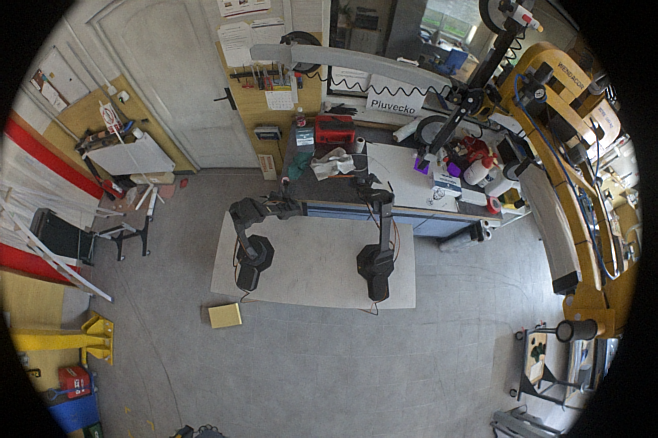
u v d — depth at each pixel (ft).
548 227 1.194
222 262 3.267
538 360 3.766
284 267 3.255
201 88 3.893
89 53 1.723
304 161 4.056
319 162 3.976
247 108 4.328
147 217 6.296
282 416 4.367
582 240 0.624
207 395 4.475
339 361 5.066
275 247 3.374
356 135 4.427
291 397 4.629
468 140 4.137
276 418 4.331
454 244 5.425
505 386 4.131
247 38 2.623
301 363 5.044
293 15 2.252
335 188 3.906
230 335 5.286
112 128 3.955
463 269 5.977
